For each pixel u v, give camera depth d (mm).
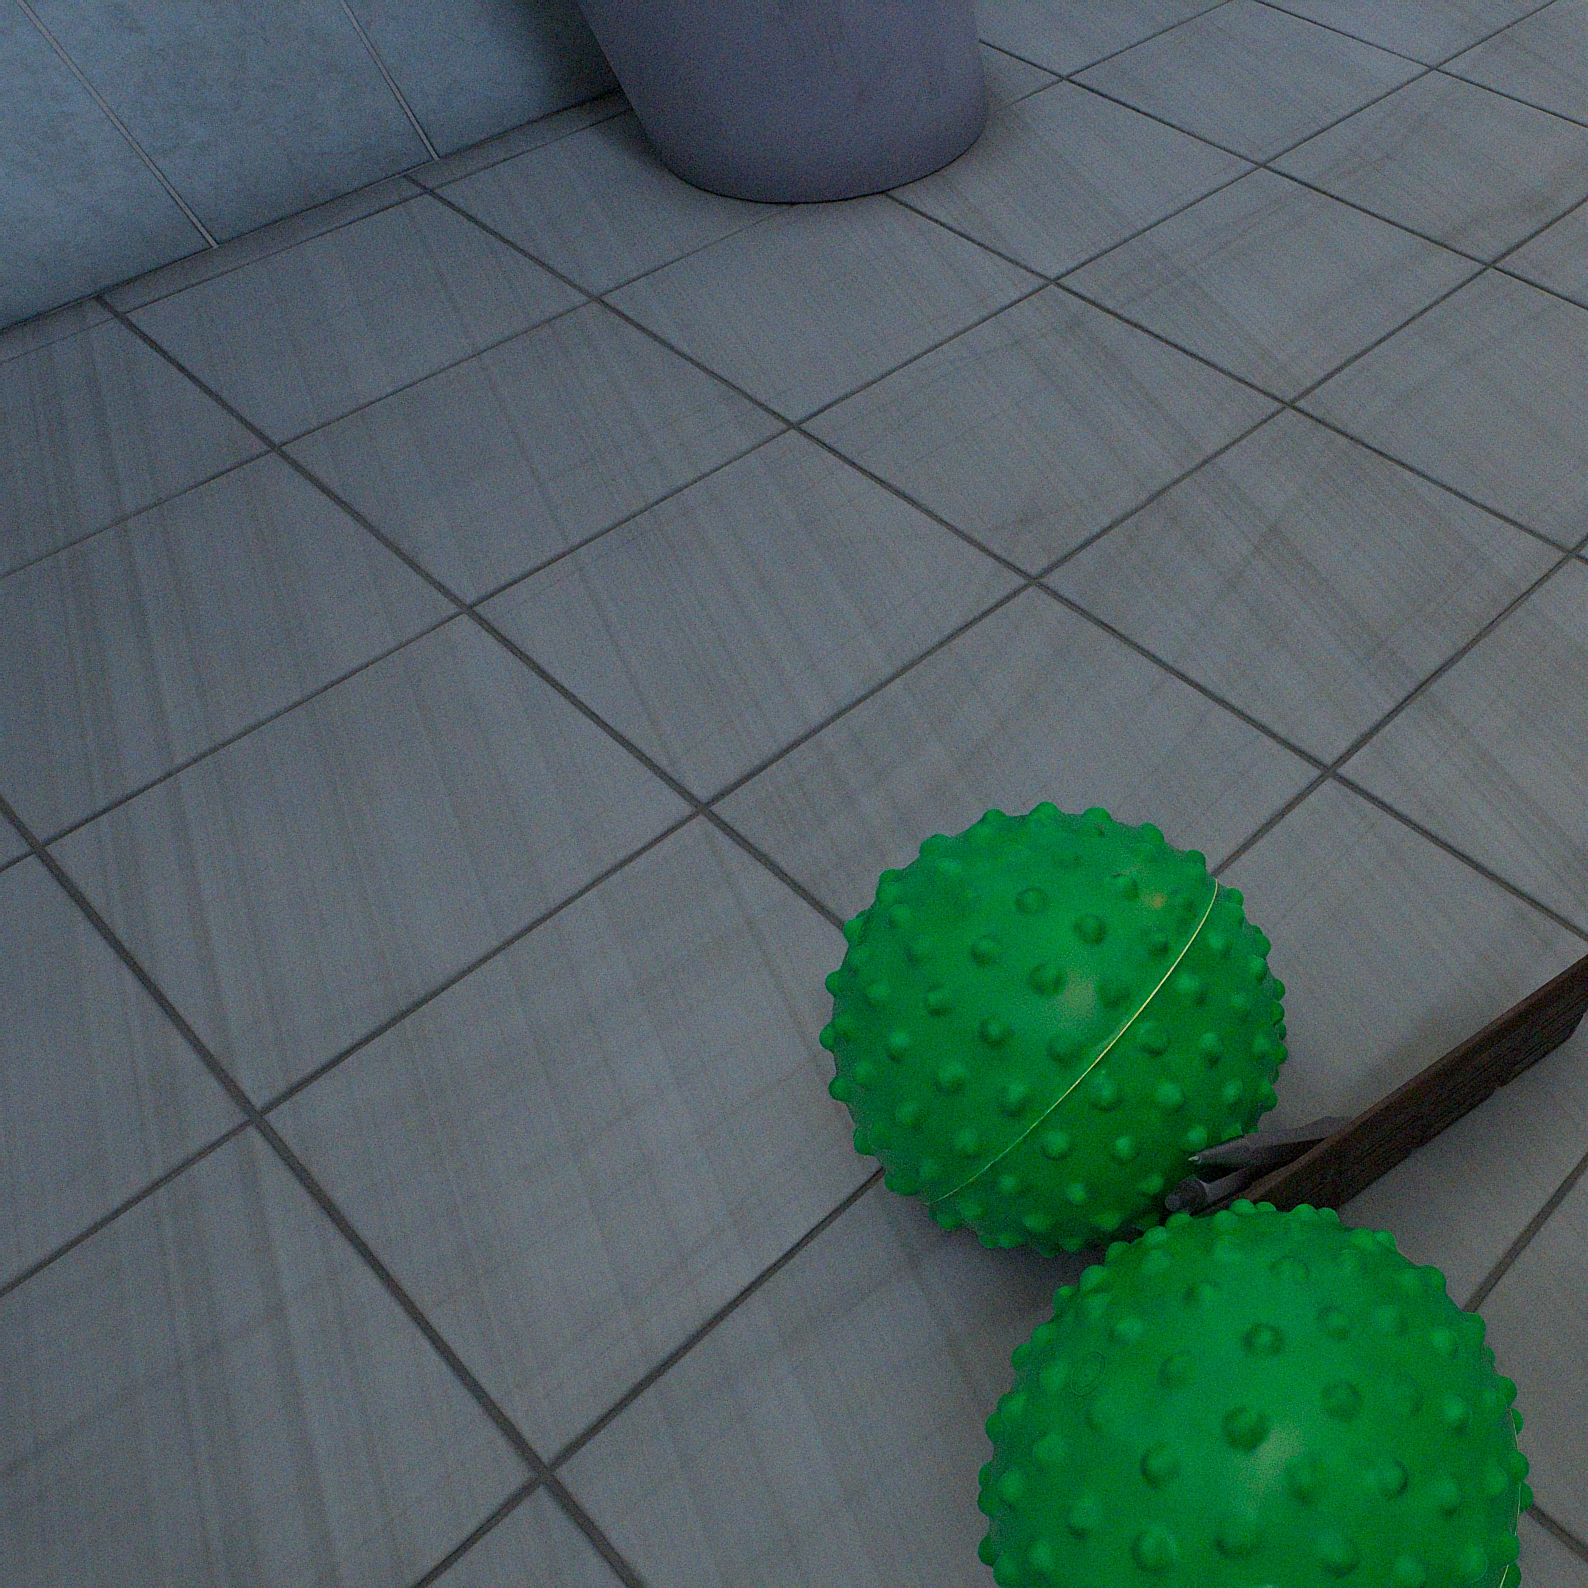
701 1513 356
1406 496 605
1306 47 865
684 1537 353
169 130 667
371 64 715
